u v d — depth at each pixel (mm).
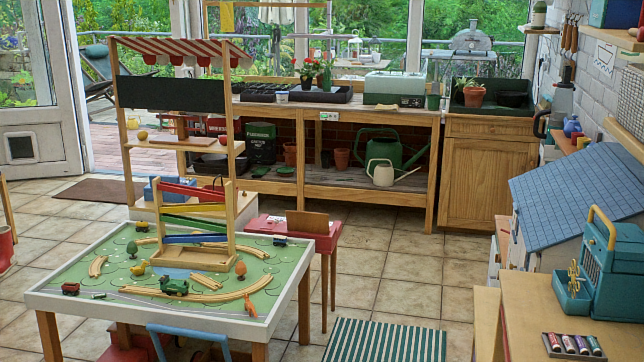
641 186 1361
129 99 2371
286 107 3526
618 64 1923
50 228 3657
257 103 3575
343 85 3940
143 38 2262
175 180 2565
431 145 3402
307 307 2423
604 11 1481
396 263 3230
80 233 3587
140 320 1875
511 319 1147
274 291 2007
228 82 2255
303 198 3714
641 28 1143
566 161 1744
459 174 3452
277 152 4285
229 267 2151
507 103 3458
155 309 1859
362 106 3509
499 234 2344
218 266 2128
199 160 3981
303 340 2485
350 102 3624
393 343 2505
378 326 2623
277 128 4221
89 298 1954
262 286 2019
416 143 4022
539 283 1286
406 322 2670
